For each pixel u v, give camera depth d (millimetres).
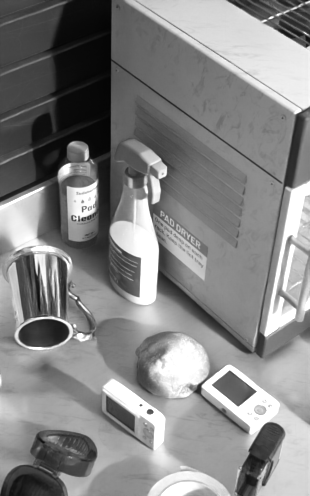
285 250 1174
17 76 1302
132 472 1195
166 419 1257
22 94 1328
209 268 1323
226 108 1131
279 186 1115
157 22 1168
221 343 1357
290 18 1191
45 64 1324
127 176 1268
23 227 1471
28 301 1299
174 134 1246
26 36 1271
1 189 1412
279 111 1055
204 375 1281
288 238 1160
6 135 1354
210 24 1167
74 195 1406
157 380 1257
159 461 1209
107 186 1549
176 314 1396
